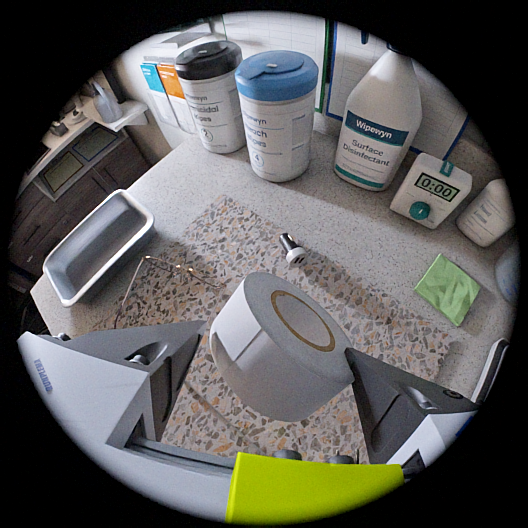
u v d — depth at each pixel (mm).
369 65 281
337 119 392
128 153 1243
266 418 251
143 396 53
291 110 275
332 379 94
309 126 316
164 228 379
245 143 435
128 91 824
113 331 78
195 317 308
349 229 345
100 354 59
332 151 416
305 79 246
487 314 272
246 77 241
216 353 110
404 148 284
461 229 321
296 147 332
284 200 379
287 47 331
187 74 300
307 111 288
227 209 377
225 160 432
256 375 96
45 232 1079
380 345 271
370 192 370
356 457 188
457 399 69
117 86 797
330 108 382
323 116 409
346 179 377
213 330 121
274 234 349
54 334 319
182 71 299
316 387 92
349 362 113
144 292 330
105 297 337
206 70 293
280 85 244
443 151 309
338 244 337
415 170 271
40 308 341
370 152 308
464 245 316
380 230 340
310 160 411
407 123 250
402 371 94
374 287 301
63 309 336
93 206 1247
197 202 395
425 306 288
